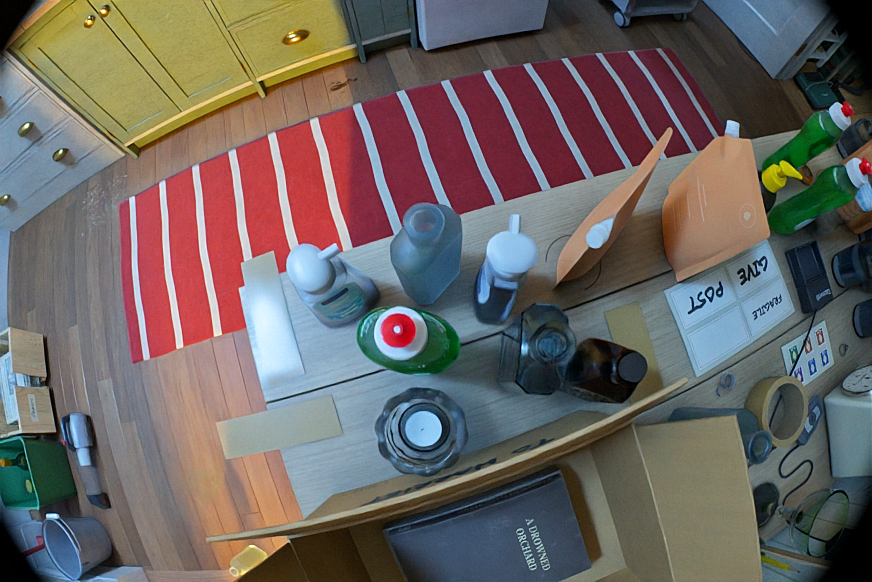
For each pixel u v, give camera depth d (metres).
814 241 0.477
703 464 0.240
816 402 0.433
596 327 0.492
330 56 1.455
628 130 1.382
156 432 1.218
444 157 1.378
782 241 0.504
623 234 0.516
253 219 1.360
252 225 1.356
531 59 1.468
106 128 1.216
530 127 1.393
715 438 0.227
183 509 1.157
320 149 1.406
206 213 1.375
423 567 0.388
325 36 1.290
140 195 1.414
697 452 0.245
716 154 0.391
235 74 1.299
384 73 1.474
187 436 1.214
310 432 0.478
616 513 0.415
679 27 1.515
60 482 1.084
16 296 1.364
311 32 1.249
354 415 0.482
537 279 0.508
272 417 0.483
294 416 0.482
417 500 0.244
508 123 1.399
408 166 1.375
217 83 1.305
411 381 0.488
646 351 0.481
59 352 1.294
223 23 1.059
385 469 0.467
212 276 1.324
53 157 1.215
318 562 0.331
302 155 1.404
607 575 0.418
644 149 1.364
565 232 0.519
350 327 0.504
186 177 1.415
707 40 1.499
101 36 0.848
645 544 0.338
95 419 1.231
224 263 1.331
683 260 0.465
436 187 1.354
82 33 0.796
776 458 0.436
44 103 0.966
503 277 0.364
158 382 1.256
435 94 1.436
